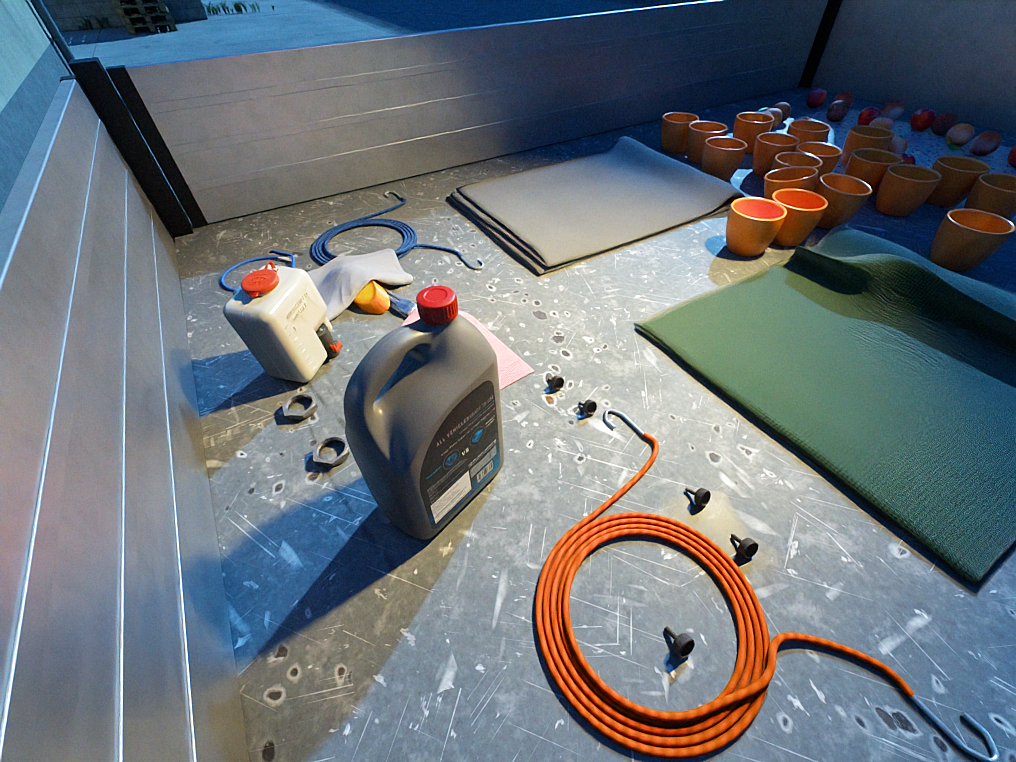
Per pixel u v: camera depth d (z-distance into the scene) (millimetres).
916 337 851
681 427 722
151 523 450
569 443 703
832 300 937
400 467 471
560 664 487
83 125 827
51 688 262
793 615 524
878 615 523
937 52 1744
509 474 665
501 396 775
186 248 1155
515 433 718
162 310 795
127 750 293
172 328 815
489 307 956
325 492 649
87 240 602
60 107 767
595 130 1706
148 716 329
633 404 758
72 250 548
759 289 963
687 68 1756
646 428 721
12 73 3692
